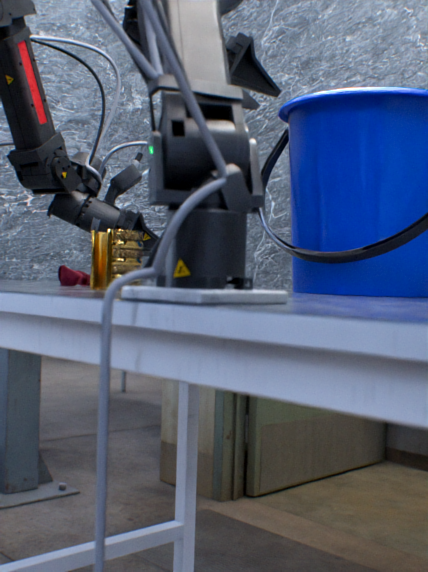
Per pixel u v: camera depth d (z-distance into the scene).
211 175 0.547
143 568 2.011
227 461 2.630
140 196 1.667
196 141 0.555
